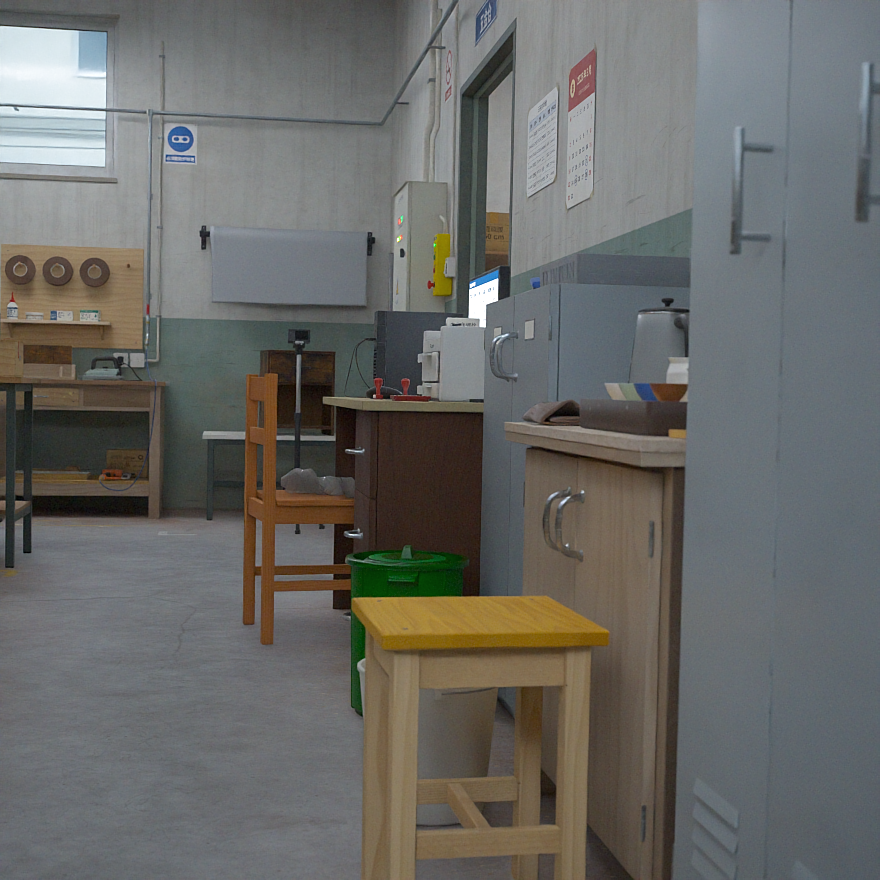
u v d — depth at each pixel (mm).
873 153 1230
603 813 2036
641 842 1854
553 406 2404
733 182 1453
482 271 6058
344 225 8539
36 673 3604
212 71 8369
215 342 8442
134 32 8284
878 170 1220
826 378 1320
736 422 1551
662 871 1823
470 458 3471
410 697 1839
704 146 1668
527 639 1847
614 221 3611
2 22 8253
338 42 8484
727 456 1578
